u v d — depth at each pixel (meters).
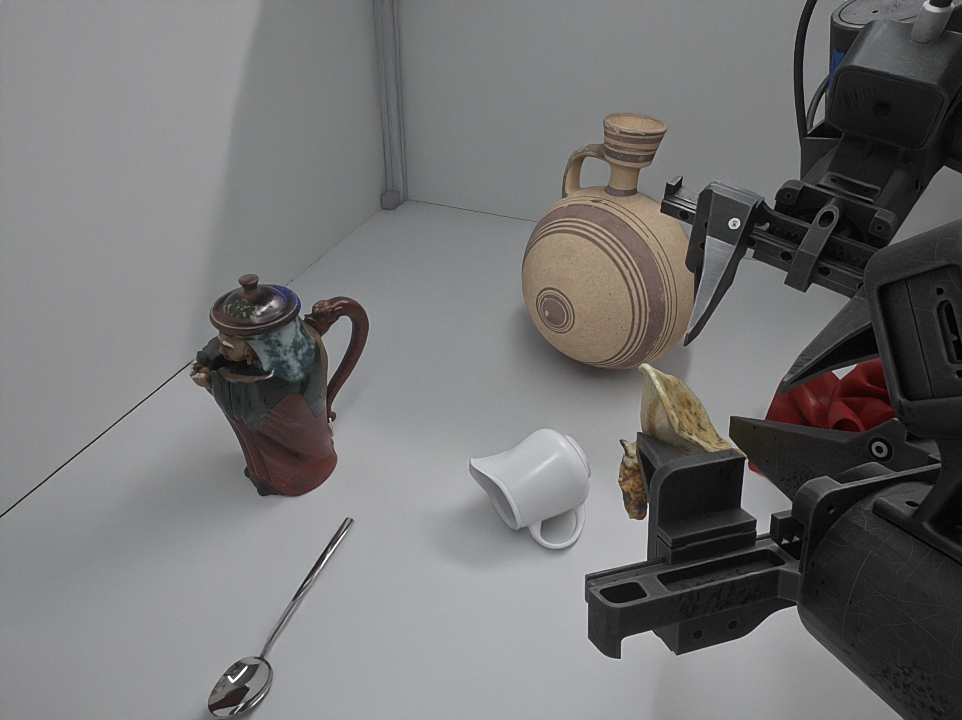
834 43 0.322
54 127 0.562
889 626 0.147
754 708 0.474
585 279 0.666
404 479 0.648
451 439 0.696
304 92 0.889
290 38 0.834
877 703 0.479
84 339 0.642
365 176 1.106
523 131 1.066
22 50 0.522
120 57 0.607
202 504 0.616
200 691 0.475
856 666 0.160
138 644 0.503
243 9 0.743
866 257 0.305
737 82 0.912
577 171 0.725
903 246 0.139
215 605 0.531
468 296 0.940
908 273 0.135
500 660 0.499
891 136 0.286
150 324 0.720
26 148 0.543
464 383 0.775
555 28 0.956
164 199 0.698
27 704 0.464
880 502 0.161
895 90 0.261
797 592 0.174
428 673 0.489
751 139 0.949
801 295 0.964
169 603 0.532
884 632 0.148
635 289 0.658
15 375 0.581
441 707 0.469
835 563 0.163
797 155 0.939
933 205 0.915
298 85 0.873
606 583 0.172
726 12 0.868
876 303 0.144
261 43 0.785
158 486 0.633
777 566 0.175
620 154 0.642
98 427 0.684
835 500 0.166
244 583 0.548
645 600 0.164
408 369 0.795
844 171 0.314
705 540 0.180
